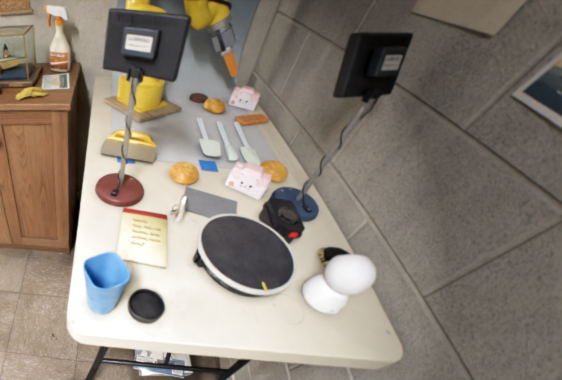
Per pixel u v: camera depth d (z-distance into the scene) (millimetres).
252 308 499
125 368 1206
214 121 881
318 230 593
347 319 468
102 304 474
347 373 553
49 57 1135
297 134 770
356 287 406
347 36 569
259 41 935
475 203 342
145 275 556
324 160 533
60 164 1094
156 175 727
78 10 975
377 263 505
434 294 395
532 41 273
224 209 641
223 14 728
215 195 669
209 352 489
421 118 418
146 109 902
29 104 904
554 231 260
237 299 512
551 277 261
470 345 339
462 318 352
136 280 552
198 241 541
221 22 742
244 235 543
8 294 1452
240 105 928
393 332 444
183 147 795
